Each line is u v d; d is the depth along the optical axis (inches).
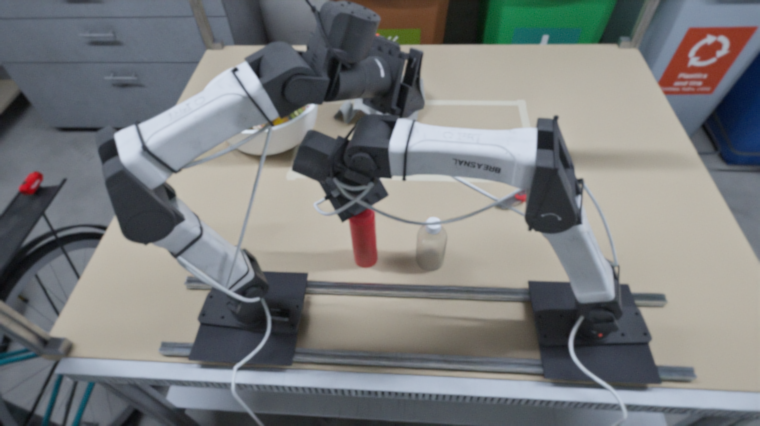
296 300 34.75
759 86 75.66
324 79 21.35
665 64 67.79
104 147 20.56
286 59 20.82
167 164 20.73
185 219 23.35
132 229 21.49
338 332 34.44
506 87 53.26
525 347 33.06
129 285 37.95
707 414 31.17
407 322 34.72
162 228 22.36
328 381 32.21
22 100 108.00
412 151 22.30
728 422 37.23
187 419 54.19
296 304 34.53
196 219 25.46
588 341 31.67
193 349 32.98
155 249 40.25
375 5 63.27
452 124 49.41
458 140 21.99
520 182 21.77
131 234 21.67
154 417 49.12
